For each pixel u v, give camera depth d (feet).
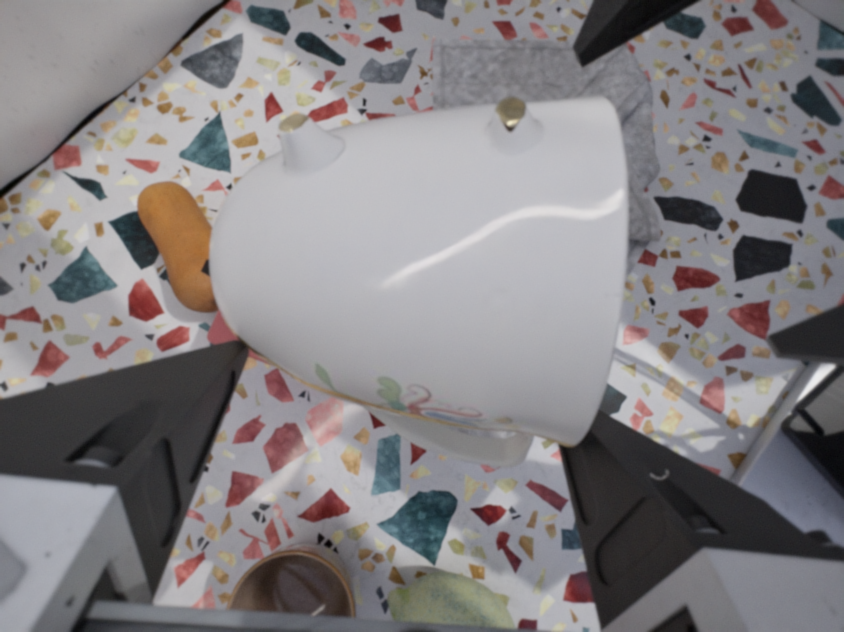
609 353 0.269
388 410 0.369
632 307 1.388
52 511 0.185
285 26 1.548
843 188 1.487
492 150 0.285
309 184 0.311
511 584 1.228
